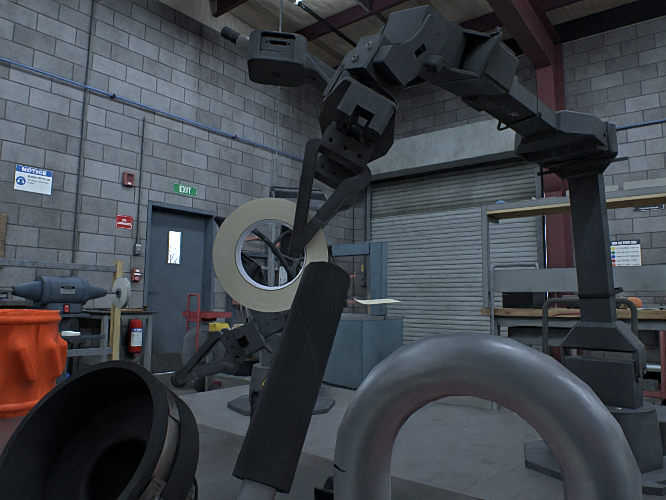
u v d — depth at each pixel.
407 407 0.125
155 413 0.306
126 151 5.682
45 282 2.766
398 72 0.390
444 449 0.713
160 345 6.064
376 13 6.612
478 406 4.397
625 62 6.506
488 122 7.061
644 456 0.582
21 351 0.723
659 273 2.533
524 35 5.874
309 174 0.360
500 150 6.914
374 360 3.829
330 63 8.454
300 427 0.199
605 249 0.635
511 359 0.112
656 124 6.220
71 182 5.166
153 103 5.993
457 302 7.620
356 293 8.954
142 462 0.284
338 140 0.361
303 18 7.159
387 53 0.379
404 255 8.303
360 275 8.934
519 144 0.604
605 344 0.635
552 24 7.045
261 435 0.193
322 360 0.215
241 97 7.133
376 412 0.126
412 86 8.597
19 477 0.328
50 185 4.993
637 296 6.198
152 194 5.920
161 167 6.037
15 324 0.732
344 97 0.335
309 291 0.228
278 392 0.202
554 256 6.486
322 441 0.750
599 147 0.583
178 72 6.301
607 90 6.626
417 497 0.454
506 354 0.113
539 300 3.154
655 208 6.151
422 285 8.023
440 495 0.459
